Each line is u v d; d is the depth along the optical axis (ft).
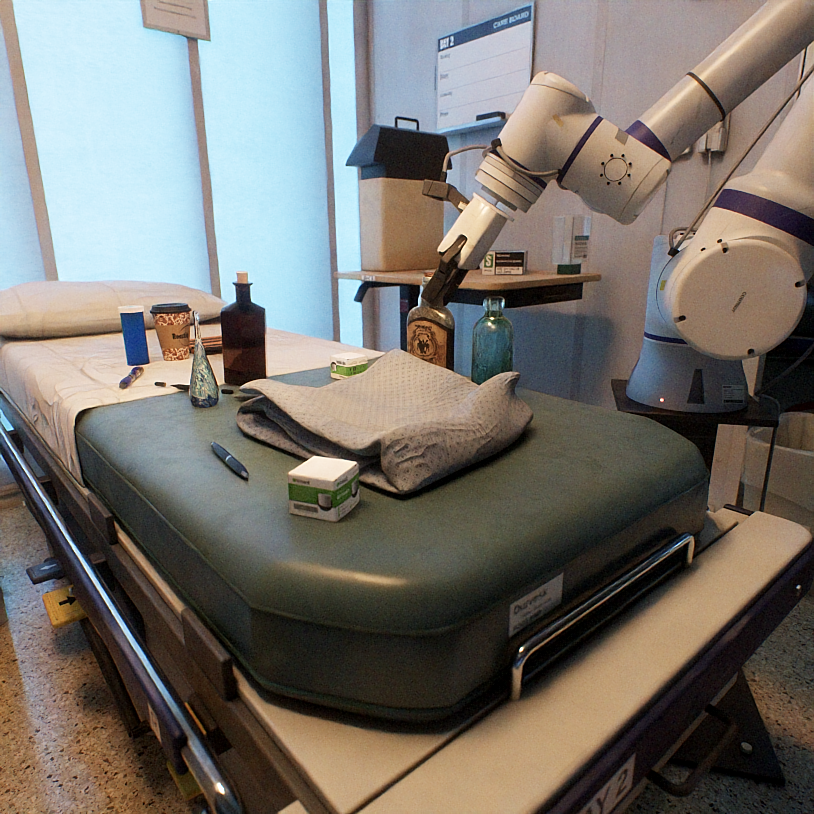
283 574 1.574
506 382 2.445
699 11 5.299
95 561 2.716
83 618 3.603
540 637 1.677
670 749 1.853
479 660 1.584
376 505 1.909
